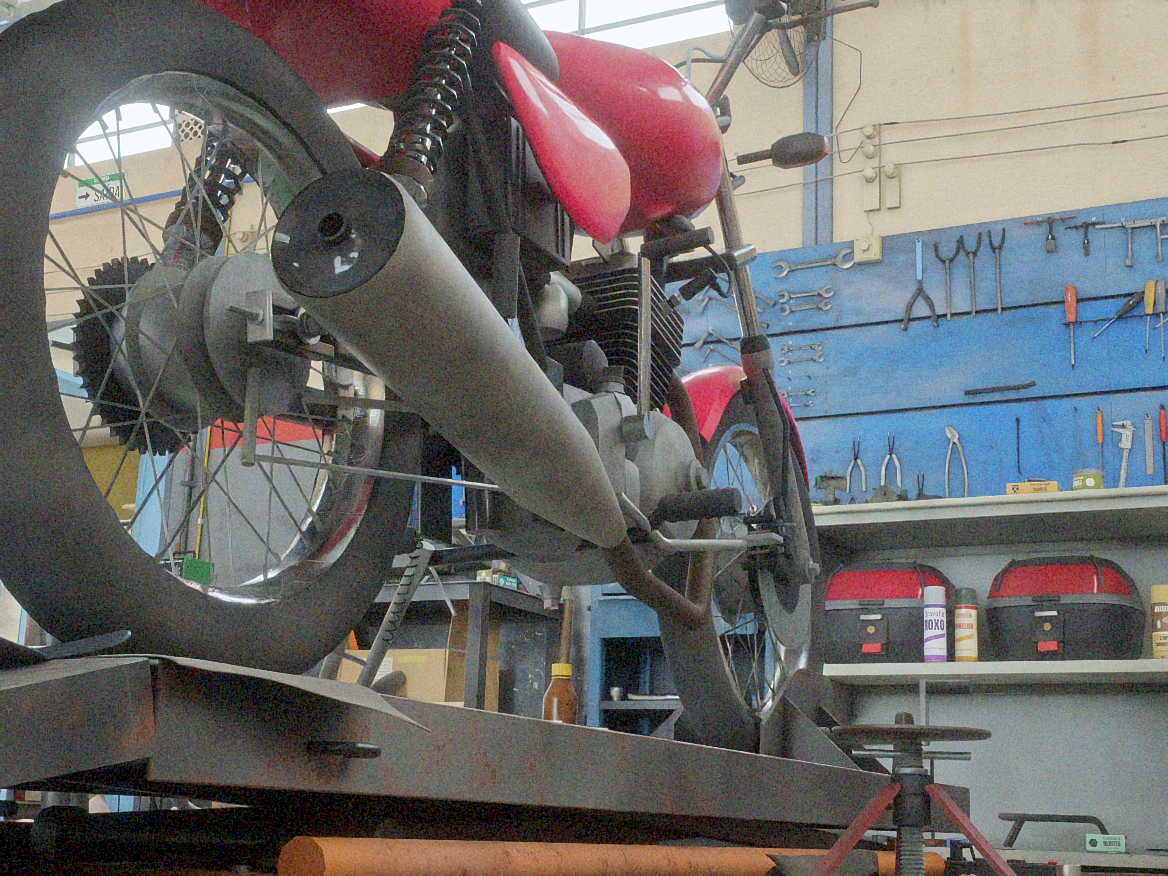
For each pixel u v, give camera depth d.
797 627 2.557
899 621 4.385
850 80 5.558
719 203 2.425
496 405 1.374
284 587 1.449
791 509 2.495
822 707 2.618
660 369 2.184
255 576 6.273
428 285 1.222
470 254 1.836
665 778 1.641
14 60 1.222
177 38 1.366
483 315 1.313
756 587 2.504
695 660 2.298
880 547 4.938
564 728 1.460
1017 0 5.337
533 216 1.844
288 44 1.648
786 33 5.340
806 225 5.479
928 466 5.061
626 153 2.083
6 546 1.181
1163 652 4.077
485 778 1.334
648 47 5.977
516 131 1.833
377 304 1.196
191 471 6.510
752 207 5.623
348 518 1.550
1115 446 4.808
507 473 1.479
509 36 1.772
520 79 1.728
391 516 1.570
